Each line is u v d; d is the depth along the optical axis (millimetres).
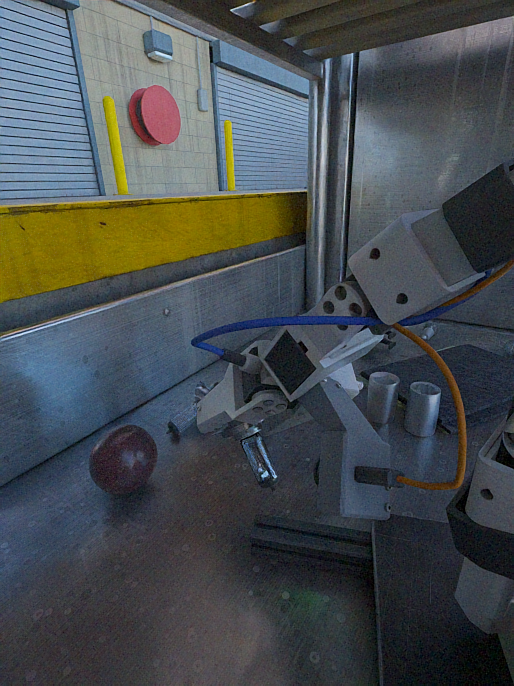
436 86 561
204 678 190
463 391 423
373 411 387
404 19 438
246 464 337
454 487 135
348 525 273
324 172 642
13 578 244
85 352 362
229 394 242
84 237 409
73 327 347
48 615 221
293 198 766
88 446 369
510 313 608
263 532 246
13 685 190
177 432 373
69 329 344
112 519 285
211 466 336
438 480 311
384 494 174
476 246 117
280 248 772
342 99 627
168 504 297
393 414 387
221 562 249
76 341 352
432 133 584
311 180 650
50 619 219
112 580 240
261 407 220
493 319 625
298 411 237
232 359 208
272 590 231
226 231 608
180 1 345
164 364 454
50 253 382
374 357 537
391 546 227
